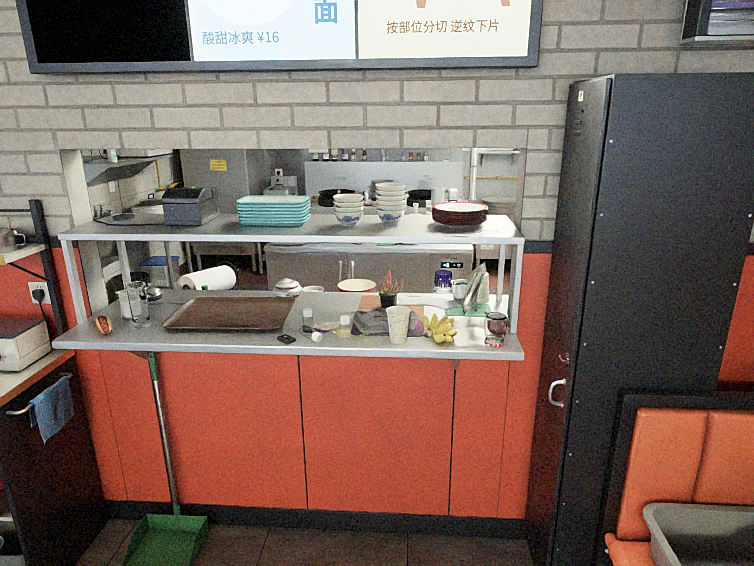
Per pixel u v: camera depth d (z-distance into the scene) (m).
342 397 2.044
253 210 1.868
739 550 1.530
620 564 1.543
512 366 1.949
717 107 1.291
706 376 1.520
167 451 2.127
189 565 2.050
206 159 5.411
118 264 4.612
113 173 4.515
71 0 1.589
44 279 1.903
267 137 1.746
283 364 2.017
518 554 2.122
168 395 2.100
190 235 1.771
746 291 1.794
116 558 2.118
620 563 1.546
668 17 1.550
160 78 1.711
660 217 1.386
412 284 3.788
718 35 1.479
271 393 2.062
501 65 1.560
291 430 2.110
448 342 1.746
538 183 1.730
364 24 1.551
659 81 1.282
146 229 1.851
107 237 1.795
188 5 1.570
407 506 2.189
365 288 2.713
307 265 3.800
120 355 2.056
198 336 1.809
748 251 1.747
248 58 1.605
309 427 2.099
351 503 2.205
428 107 1.679
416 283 3.783
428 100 1.672
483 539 2.197
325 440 2.114
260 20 1.568
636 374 1.534
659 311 1.468
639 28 1.565
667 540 1.540
